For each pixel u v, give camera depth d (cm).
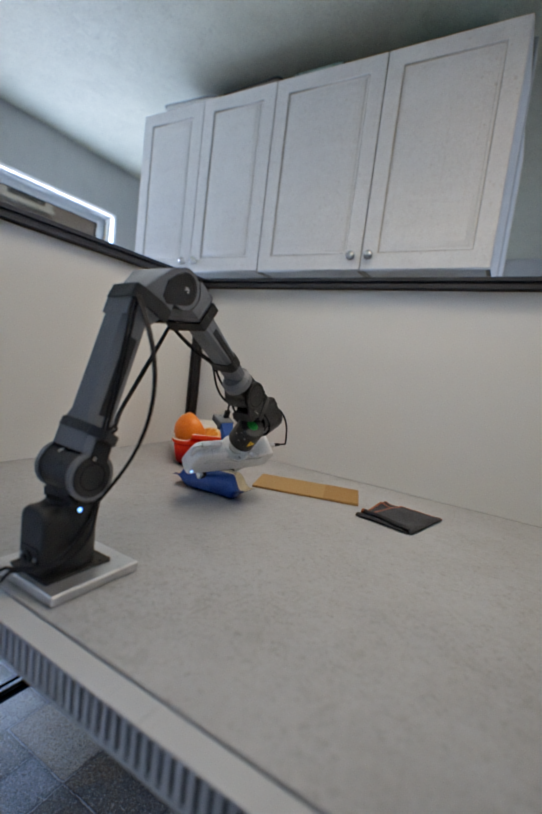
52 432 112.0
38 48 198.6
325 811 29.6
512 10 149.7
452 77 143.1
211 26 173.1
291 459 136.3
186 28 175.8
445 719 39.1
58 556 51.8
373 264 159.1
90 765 113.3
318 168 168.7
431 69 146.3
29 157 262.5
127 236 334.3
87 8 171.6
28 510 51.7
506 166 136.2
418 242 150.7
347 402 125.7
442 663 47.0
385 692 41.5
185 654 43.5
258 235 183.9
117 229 323.9
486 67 138.0
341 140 163.5
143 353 134.1
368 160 158.5
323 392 129.6
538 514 101.7
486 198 139.4
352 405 125.0
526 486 102.8
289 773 32.0
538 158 239.4
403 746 35.6
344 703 39.5
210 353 73.5
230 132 189.2
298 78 171.5
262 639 47.4
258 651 45.3
